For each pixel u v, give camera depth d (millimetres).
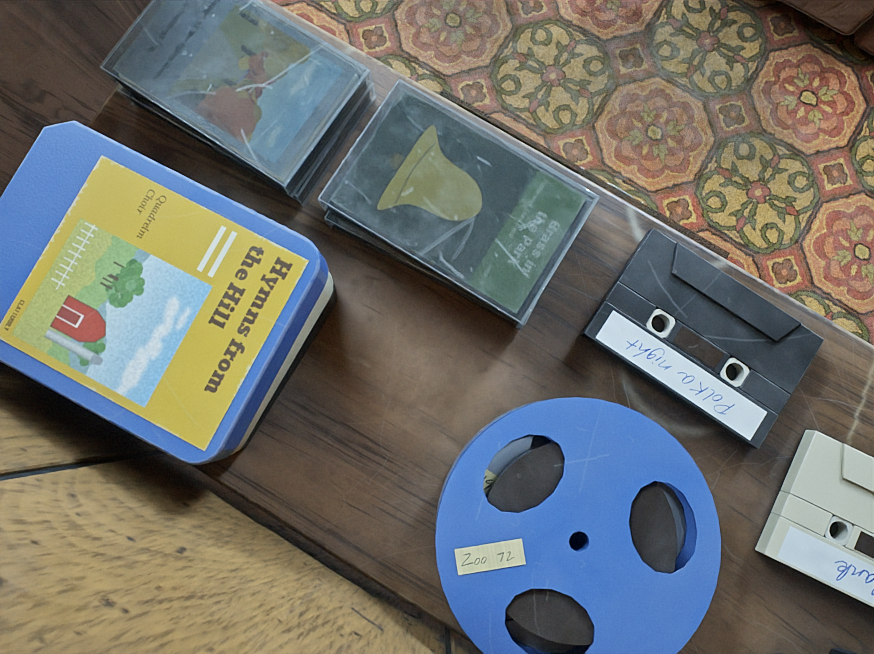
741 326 301
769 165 1788
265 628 206
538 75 1822
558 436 279
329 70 294
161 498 260
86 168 252
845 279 1744
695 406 297
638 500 277
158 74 294
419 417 305
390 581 294
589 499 275
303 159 298
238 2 299
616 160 1788
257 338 243
